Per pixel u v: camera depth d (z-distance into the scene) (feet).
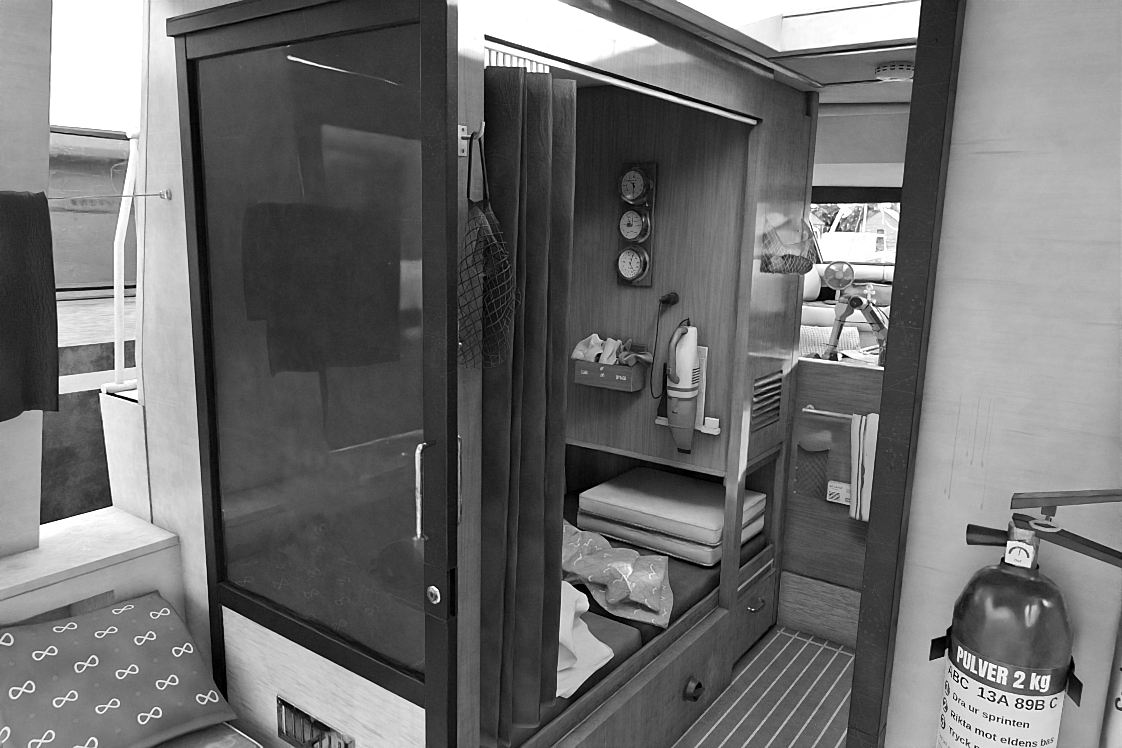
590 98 9.134
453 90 4.000
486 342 4.967
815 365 9.831
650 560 8.489
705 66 6.771
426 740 4.730
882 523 2.981
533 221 5.032
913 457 2.961
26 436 5.824
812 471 10.035
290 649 5.504
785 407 9.772
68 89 8.287
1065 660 2.567
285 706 5.609
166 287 5.967
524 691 5.607
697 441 8.926
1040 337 2.715
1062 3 2.555
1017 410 2.786
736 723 8.440
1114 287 2.576
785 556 10.402
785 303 9.317
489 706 5.390
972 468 2.895
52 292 5.169
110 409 6.722
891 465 2.933
